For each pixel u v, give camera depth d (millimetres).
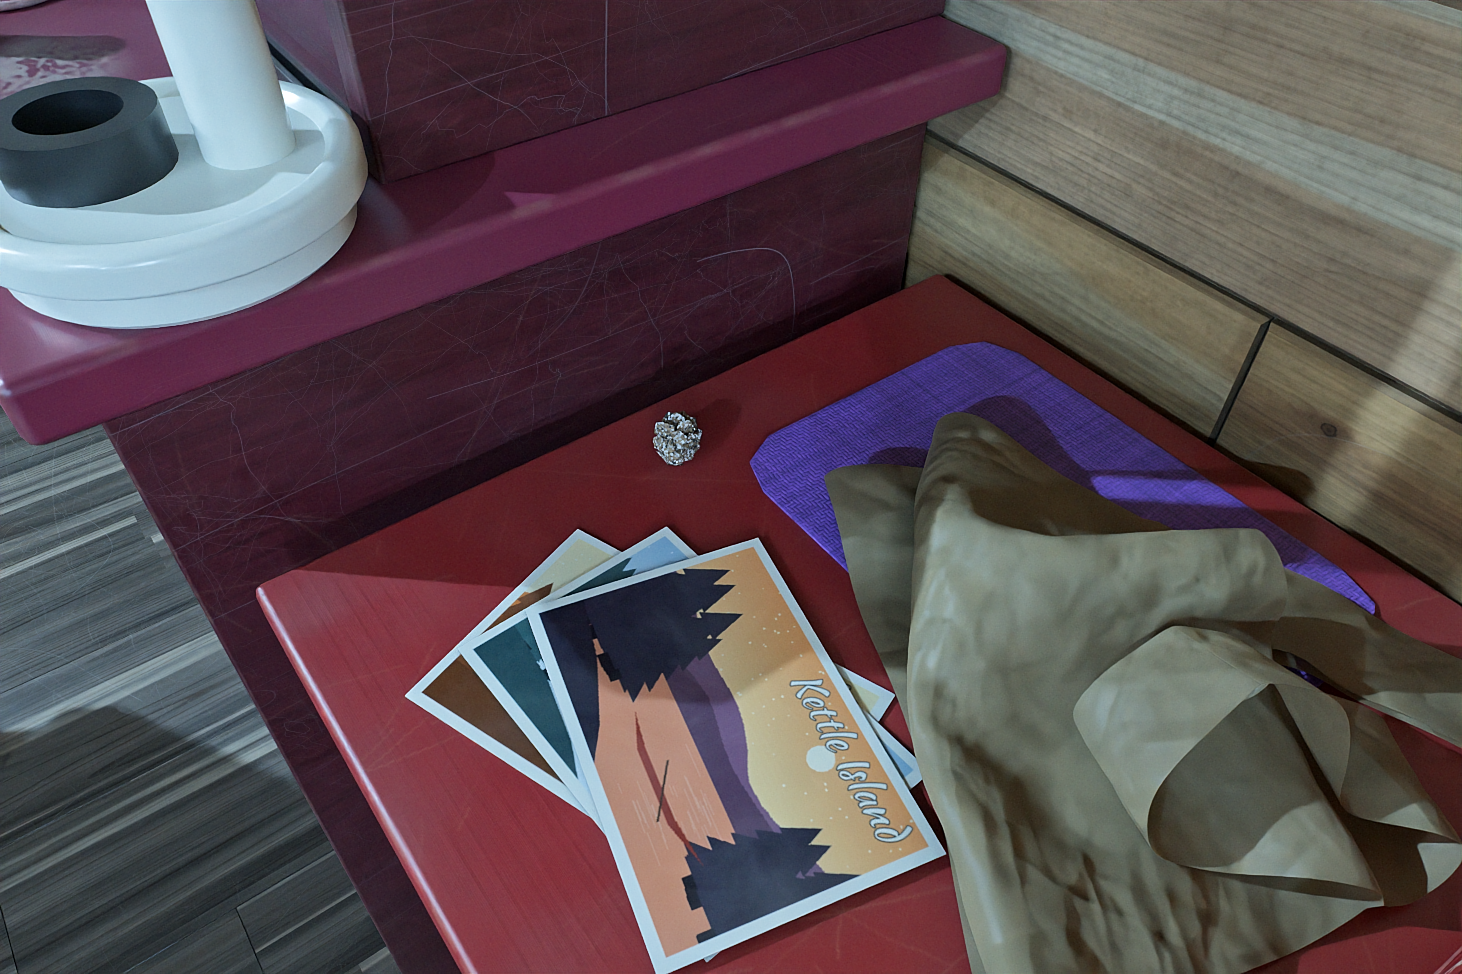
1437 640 408
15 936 933
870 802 351
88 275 297
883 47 486
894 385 512
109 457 1374
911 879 336
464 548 433
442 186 388
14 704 1104
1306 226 421
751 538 440
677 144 415
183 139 354
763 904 325
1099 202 496
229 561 442
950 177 567
